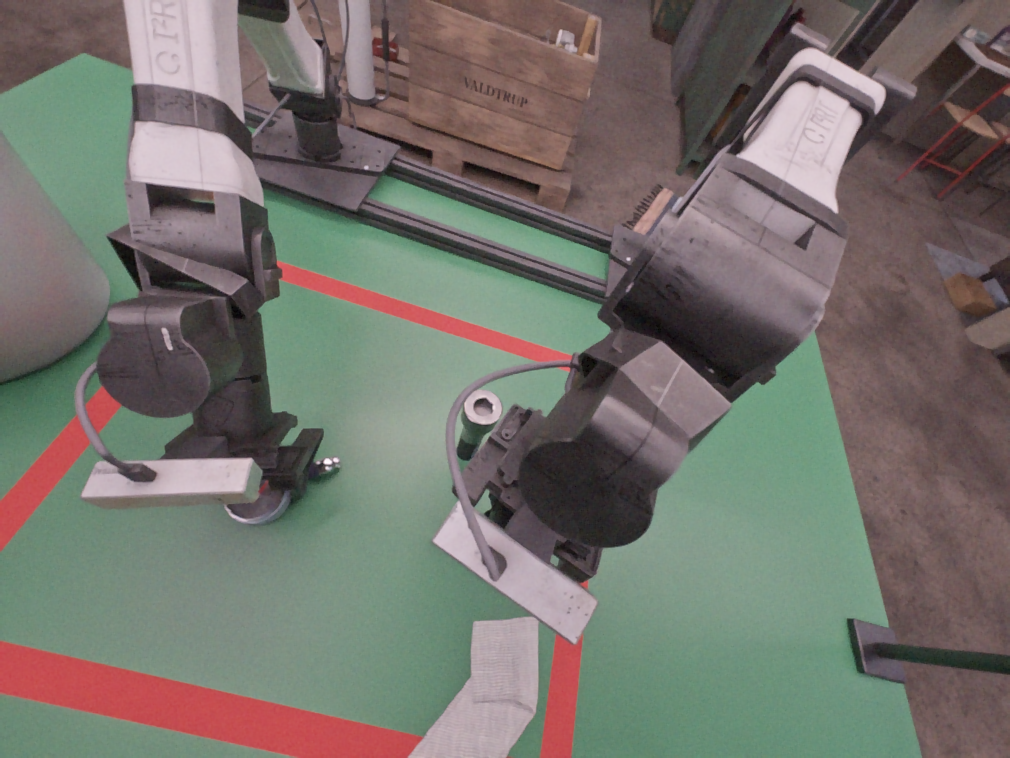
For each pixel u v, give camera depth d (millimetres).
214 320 268
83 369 442
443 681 383
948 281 2548
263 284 296
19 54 1647
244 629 367
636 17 3672
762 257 156
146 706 329
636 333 176
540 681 402
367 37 1604
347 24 508
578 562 251
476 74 1584
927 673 1281
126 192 253
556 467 156
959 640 1365
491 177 1997
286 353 507
